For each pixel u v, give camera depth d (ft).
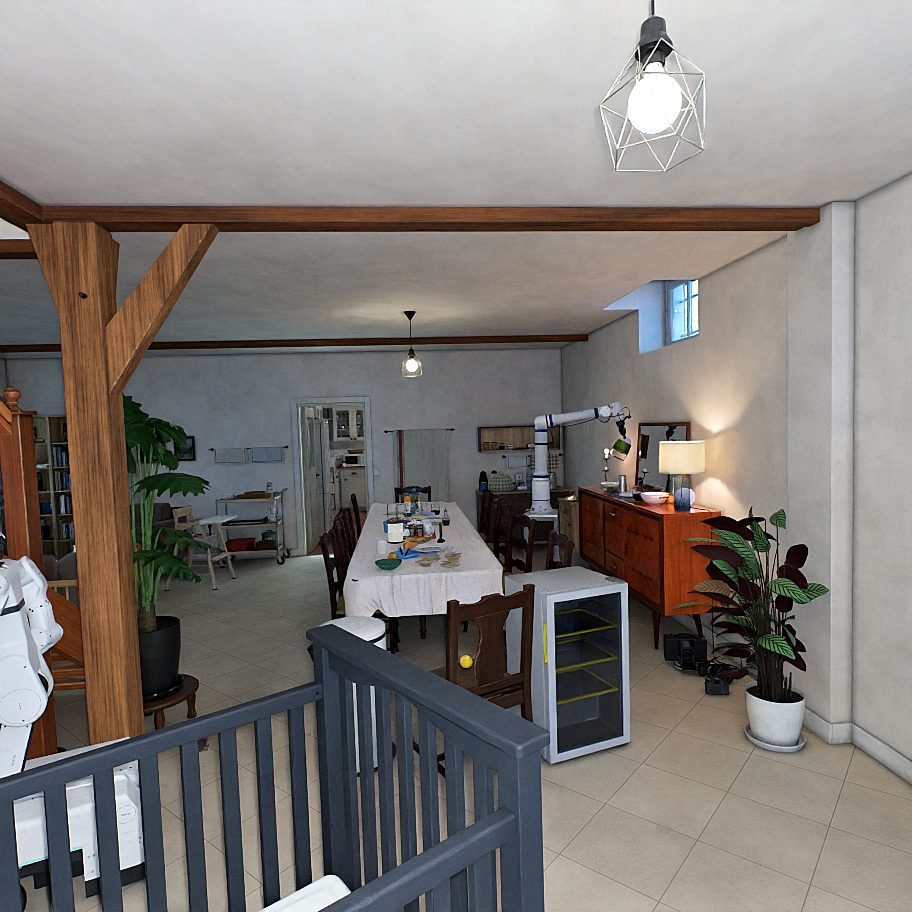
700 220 9.910
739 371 13.389
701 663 13.274
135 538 11.420
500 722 3.696
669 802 8.899
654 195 9.307
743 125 7.161
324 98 6.282
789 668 11.394
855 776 9.386
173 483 10.437
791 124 7.175
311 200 9.057
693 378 15.491
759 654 10.595
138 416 10.691
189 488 10.363
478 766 3.856
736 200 9.638
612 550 17.582
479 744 3.834
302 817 5.373
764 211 10.009
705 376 14.881
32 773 4.126
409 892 3.069
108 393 9.192
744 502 13.391
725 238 11.671
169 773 10.090
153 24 5.066
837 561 10.180
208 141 7.125
